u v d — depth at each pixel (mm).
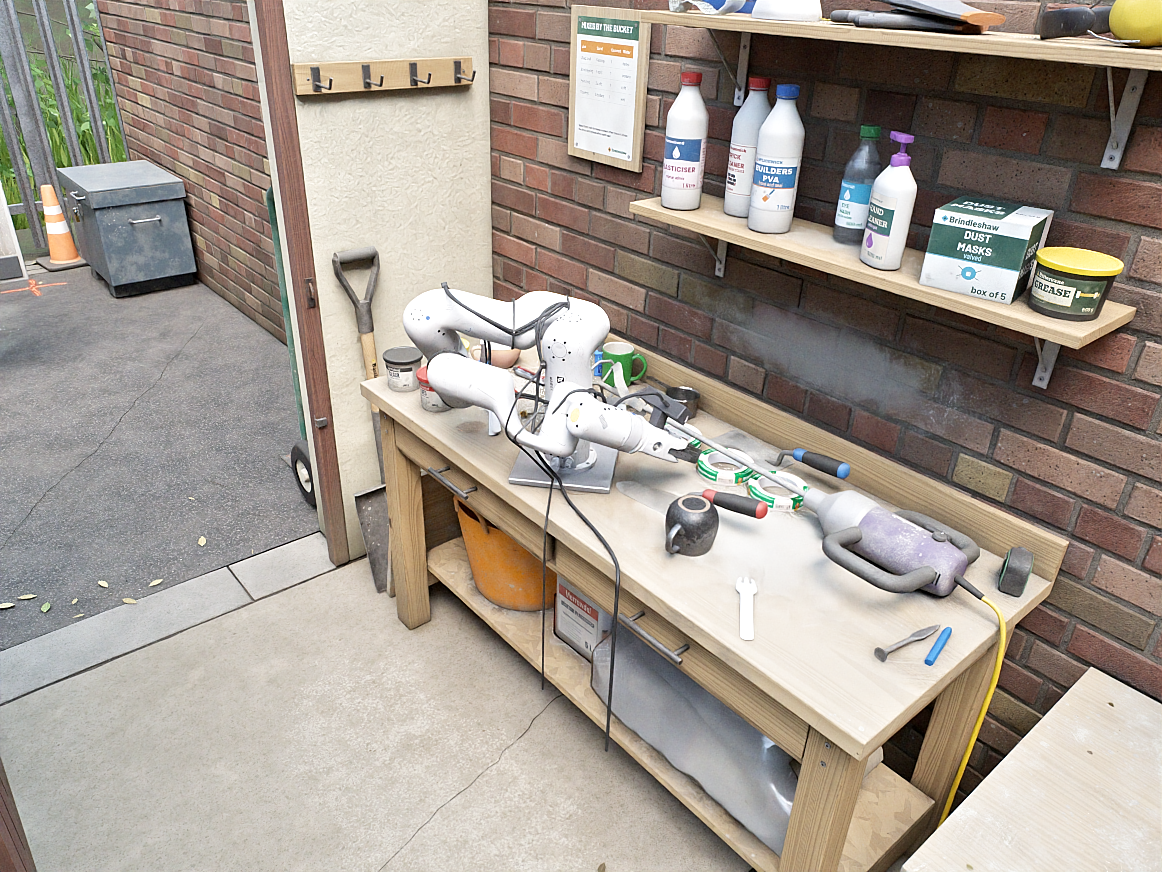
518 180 2402
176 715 2148
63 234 5093
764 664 1305
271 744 2078
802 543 1585
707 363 2045
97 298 4704
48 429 3406
